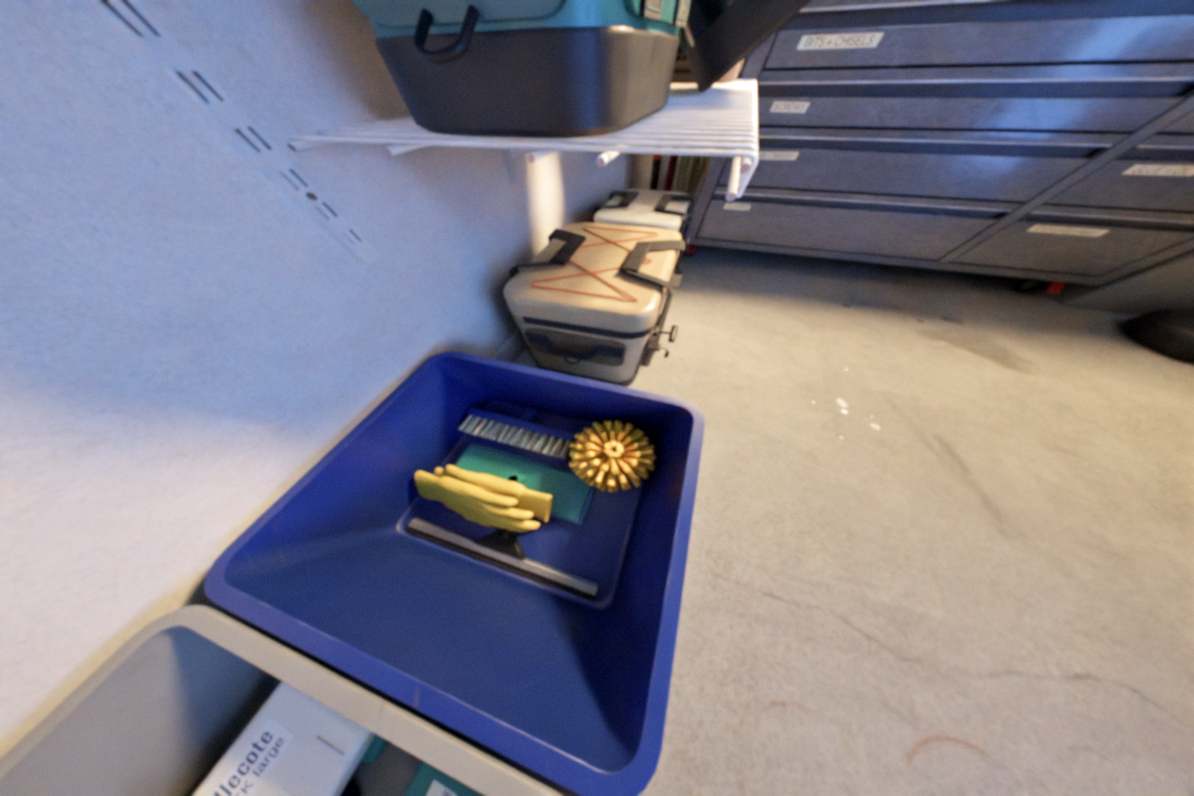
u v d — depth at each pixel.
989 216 0.715
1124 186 0.595
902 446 0.570
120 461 0.206
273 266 0.248
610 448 0.404
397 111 0.298
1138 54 0.456
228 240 0.219
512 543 0.426
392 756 0.309
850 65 0.543
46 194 0.152
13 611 0.186
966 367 0.706
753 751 0.325
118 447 0.203
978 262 0.808
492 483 0.423
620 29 0.147
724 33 0.289
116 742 0.229
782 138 0.681
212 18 0.180
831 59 0.542
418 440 0.453
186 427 0.232
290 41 0.214
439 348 0.483
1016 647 0.376
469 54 0.155
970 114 0.559
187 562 0.263
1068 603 0.405
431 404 0.455
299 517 0.312
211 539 0.274
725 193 0.815
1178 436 0.572
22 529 0.179
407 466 0.448
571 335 0.476
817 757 0.321
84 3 0.143
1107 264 0.731
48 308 0.163
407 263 0.370
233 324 0.237
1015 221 0.699
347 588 0.289
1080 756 0.318
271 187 0.231
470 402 0.559
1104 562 0.436
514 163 0.484
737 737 0.332
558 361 0.614
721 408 0.640
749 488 0.521
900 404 0.637
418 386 0.416
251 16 0.194
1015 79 0.508
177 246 0.198
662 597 0.242
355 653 0.218
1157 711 0.338
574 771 0.180
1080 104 0.514
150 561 0.239
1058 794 0.302
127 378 0.197
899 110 0.579
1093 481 0.517
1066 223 0.680
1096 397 0.638
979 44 0.485
